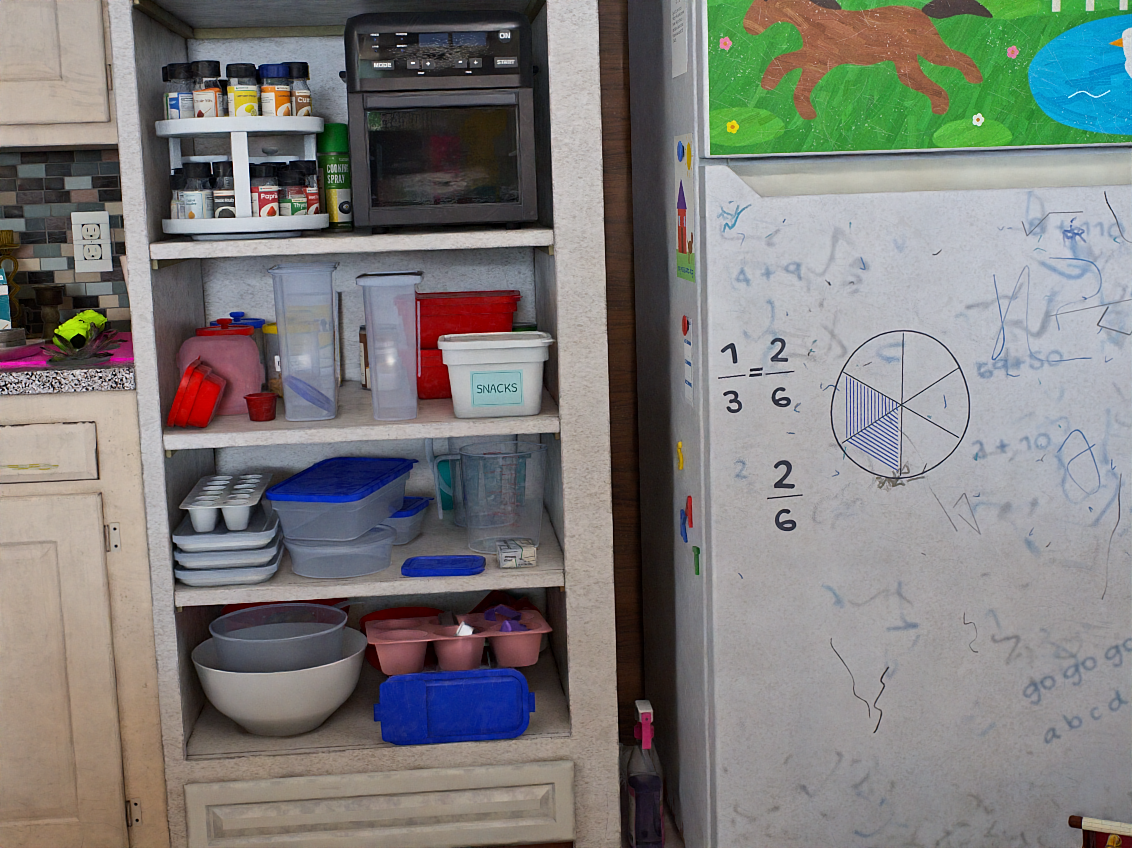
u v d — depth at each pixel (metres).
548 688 2.848
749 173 2.267
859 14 2.196
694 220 2.314
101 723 2.524
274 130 2.444
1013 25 2.217
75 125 2.691
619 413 3.153
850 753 2.358
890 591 2.326
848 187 2.278
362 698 2.825
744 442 2.272
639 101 2.843
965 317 2.274
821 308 2.253
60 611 2.496
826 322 2.257
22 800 2.532
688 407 2.447
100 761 2.533
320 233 2.719
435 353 2.752
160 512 2.483
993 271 2.268
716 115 2.199
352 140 2.484
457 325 2.766
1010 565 2.336
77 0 2.643
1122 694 2.383
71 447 2.452
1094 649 2.368
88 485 2.486
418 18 2.472
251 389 2.666
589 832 2.625
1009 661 2.359
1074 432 2.315
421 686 2.569
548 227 2.635
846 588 2.319
